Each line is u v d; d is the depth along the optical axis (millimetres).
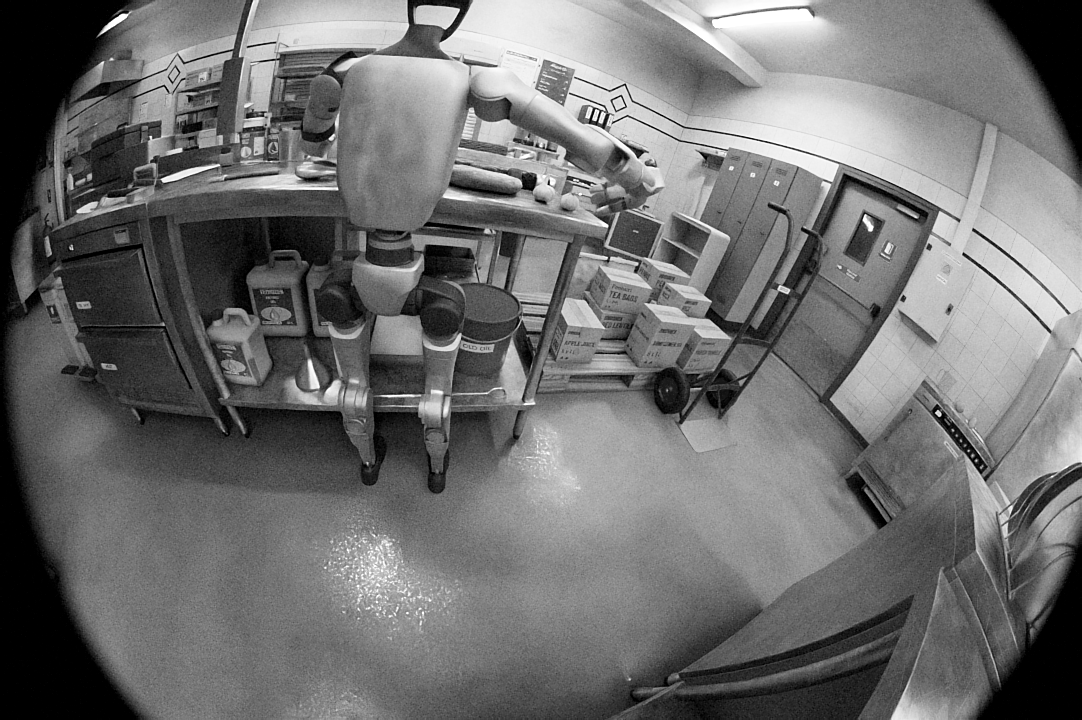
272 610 443
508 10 2329
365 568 669
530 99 377
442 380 762
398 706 393
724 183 2786
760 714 278
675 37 2598
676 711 377
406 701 412
